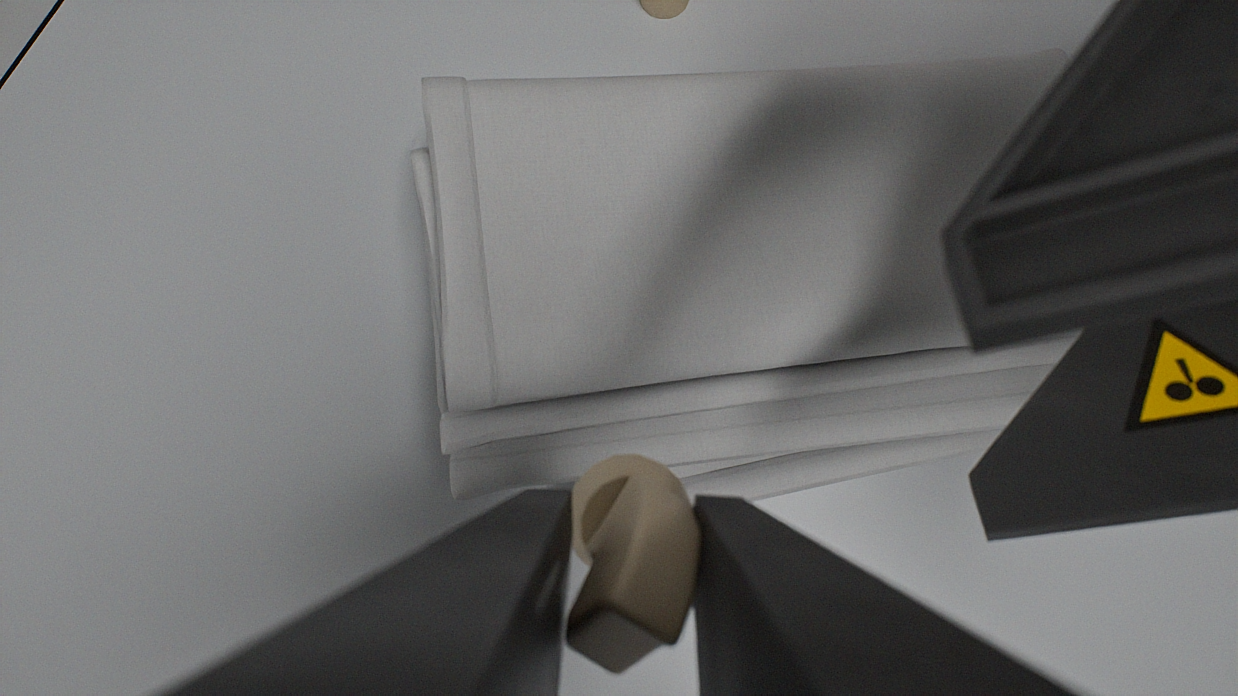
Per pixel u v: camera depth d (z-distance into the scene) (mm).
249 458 255
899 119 227
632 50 279
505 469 203
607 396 206
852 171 221
